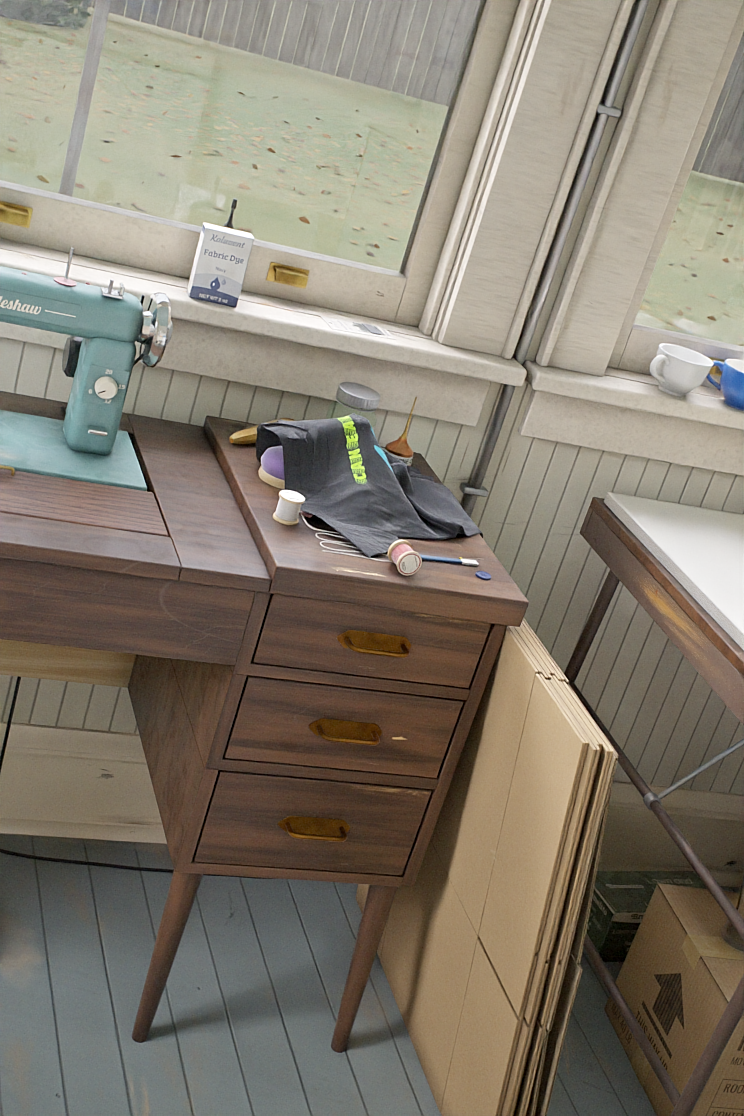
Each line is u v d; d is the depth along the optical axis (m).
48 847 2.545
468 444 2.484
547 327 2.415
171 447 2.180
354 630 1.974
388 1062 2.328
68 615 1.855
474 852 2.141
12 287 1.941
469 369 2.350
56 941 2.353
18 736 2.491
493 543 2.583
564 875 1.894
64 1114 2.067
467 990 2.164
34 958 2.306
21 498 1.893
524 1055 2.017
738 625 2.155
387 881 2.180
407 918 2.401
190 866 2.075
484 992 2.105
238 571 1.886
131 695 2.423
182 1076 2.184
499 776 2.058
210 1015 2.306
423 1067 2.330
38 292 1.952
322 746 2.045
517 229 2.317
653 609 2.314
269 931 2.515
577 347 2.435
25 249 2.174
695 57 2.271
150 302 2.039
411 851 2.173
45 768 2.526
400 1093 2.278
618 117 2.300
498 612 2.006
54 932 2.369
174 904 2.117
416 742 2.084
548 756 1.912
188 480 2.092
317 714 2.020
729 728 2.910
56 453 2.035
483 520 2.557
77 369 2.049
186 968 2.381
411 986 2.382
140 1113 2.104
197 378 2.309
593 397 2.430
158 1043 2.226
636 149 2.310
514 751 2.011
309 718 2.019
